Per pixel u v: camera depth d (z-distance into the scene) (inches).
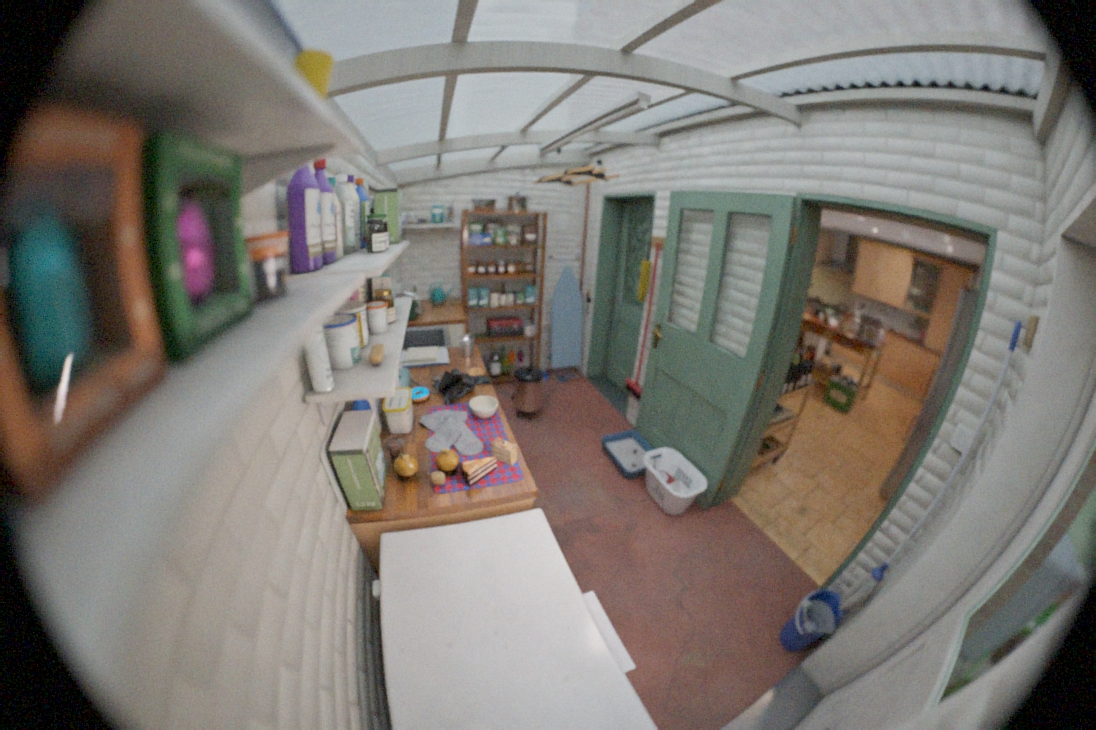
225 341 8.23
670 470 86.61
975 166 16.74
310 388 25.96
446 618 23.58
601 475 90.55
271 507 15.73
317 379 25.01
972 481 17.05
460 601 25.59
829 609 35.97
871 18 21.06
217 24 2.23
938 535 19.30
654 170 90.03
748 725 25.46
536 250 131.97
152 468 2.77
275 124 9.12
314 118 9.85
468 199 116.40
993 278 18.19
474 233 115.54
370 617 27.27
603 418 119.02
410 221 108.52
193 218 6.62
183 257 6.42
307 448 24.49
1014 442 11.49
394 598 24.37
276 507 16.40
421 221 109.80
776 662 35.63
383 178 73.26
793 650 36.57
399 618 22.48
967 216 20.43
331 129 11.84
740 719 26.99
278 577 13.59
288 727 6.26
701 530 70.72
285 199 20.82
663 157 85.14
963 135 16.73
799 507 73.97
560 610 25.76
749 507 76.62
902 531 30.74
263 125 8.75
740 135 58.83
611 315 141.26
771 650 38.36
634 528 72.39
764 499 78.86
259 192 16.24
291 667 10.15
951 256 102.26
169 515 2.48
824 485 80.84
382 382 28.66
